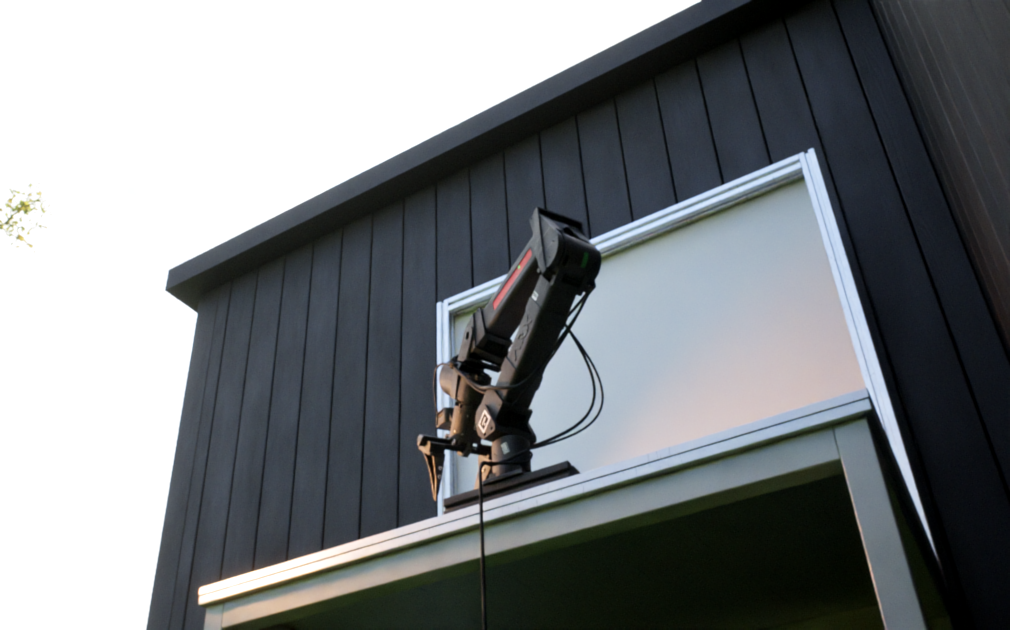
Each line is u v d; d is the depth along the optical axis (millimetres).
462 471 2403
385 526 2695
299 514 2900
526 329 1396
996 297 1872
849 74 2546
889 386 2097
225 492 3132
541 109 3037
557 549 1407
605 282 2437
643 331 2303
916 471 1983
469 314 2645
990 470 1908
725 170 2623
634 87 2968
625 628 1743
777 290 2157
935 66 1648
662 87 2901
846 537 1421
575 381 2343
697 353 2193
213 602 1529
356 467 2862
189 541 3115
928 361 2077
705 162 2674
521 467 1348
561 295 1377
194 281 3685
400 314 3071
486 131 3105
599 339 2363
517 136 3129
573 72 3006
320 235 3494
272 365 3304
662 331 2273
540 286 1393
